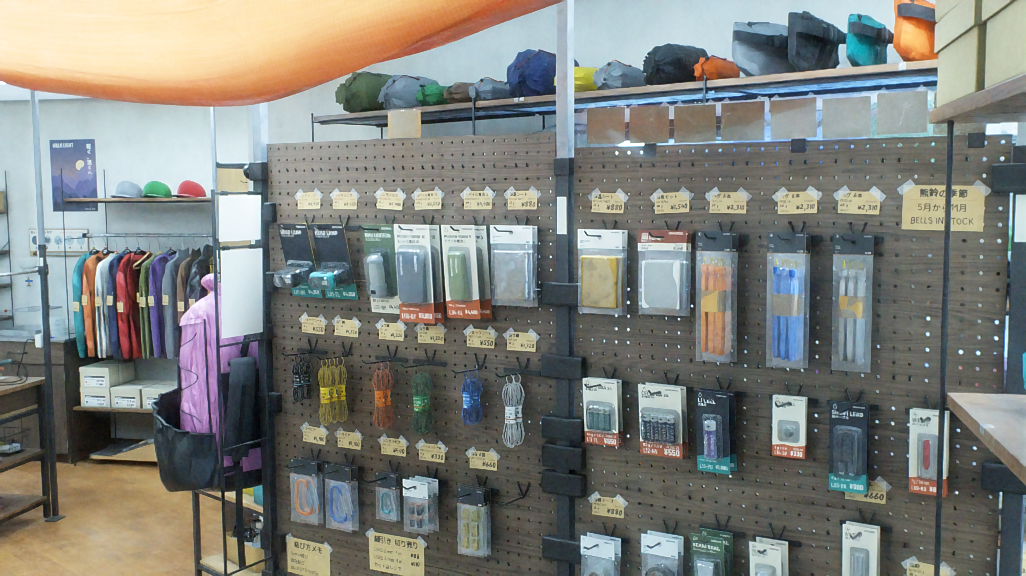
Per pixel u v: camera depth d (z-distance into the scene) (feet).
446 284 6.891
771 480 6.077
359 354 7.610
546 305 6.762
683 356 6.298
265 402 8.060
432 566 7.438
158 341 22.951
